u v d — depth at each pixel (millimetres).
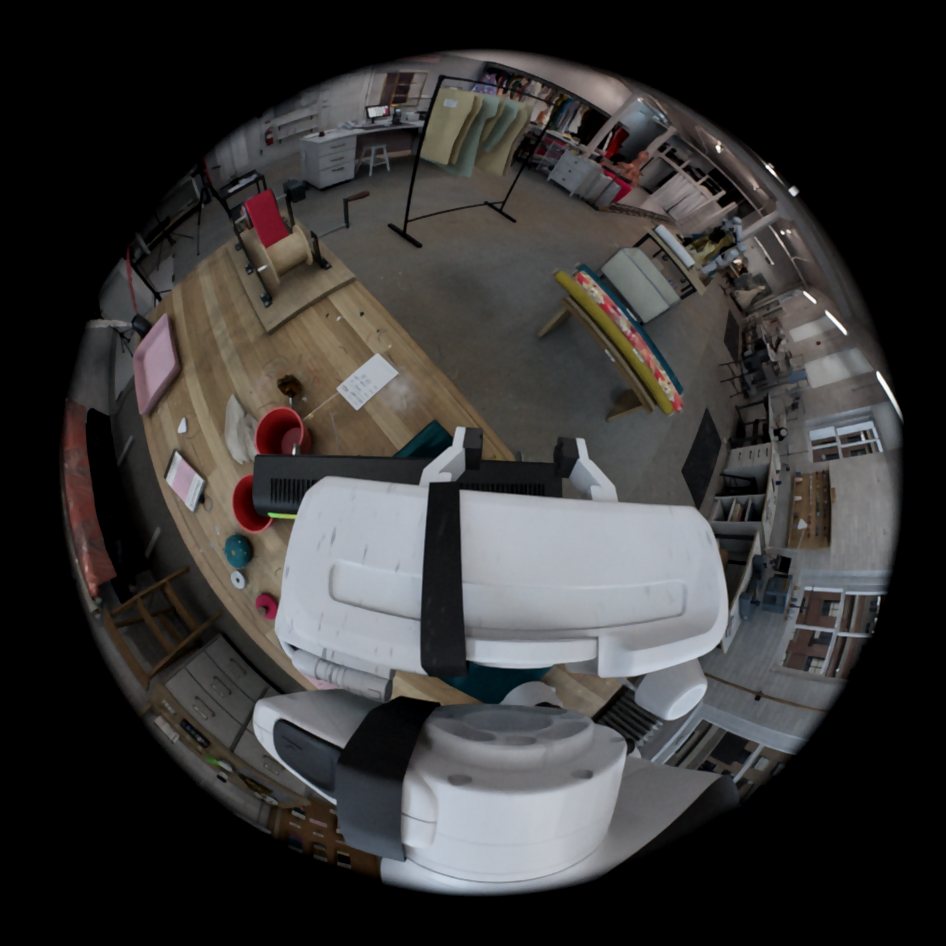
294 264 383
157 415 315
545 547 93
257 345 442
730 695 888
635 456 1949
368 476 263
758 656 937
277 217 292
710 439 2470
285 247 325
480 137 713
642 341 1355
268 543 428
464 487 292
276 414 390
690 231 4500
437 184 1722
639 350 1385
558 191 2369
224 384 409
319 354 495
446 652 61
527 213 2011
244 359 430
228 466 408
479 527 97
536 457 1663
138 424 733
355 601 80
